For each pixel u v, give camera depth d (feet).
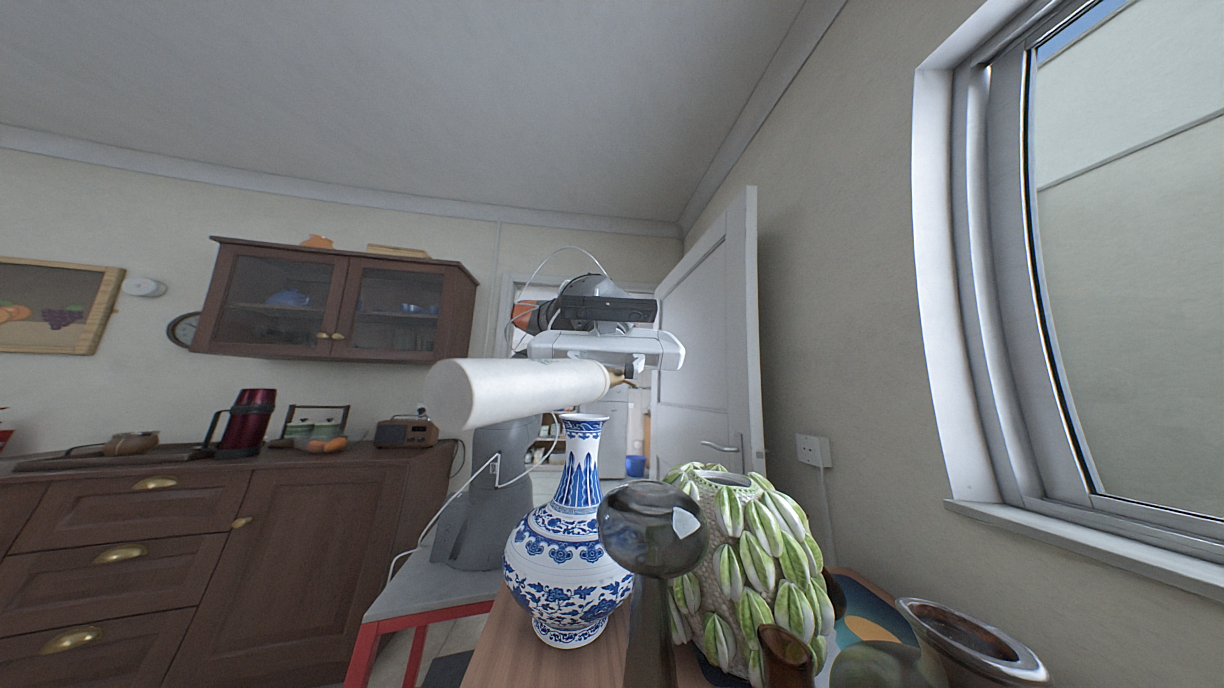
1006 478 1.734
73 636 3.384
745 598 1.245
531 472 11.359
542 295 11.197
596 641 1.487
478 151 4.643
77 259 5.286
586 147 4.464
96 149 5.461
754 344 2.766
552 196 5.544
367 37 3.422
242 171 5.537
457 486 5.208
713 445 2.855
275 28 3.477
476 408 0.527
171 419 5.019
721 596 1.322
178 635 3.469
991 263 1.920
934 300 1.929
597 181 5.122
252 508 3.663
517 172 5.007
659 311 5.640
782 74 3.474
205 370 5.162
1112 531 1.482
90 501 3.590
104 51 4.000
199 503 3.639
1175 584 1.203
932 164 2.087
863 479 2.188
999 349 1.829
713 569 1.336
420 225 5.907
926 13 2.207
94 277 5.230
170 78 4.157
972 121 2.068
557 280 5.960
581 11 3.072
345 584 3.632
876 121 2.368
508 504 2.449
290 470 3.750
